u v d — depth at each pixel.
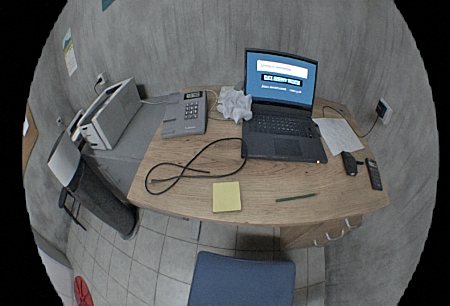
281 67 0.482
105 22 0.375
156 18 0.479
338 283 0.501
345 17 0.323
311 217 0.329
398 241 0.150
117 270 0.696
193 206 0.367
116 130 0.580
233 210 0.349
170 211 0.357
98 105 0.600
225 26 0.538
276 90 0.530
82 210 0.955
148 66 0.688
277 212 0.349
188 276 0.792
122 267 0.730
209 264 0.495
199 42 0.603
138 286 0.668
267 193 0.383
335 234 0.584
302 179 0.402
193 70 0.720
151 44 0.588
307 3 0.367
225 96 0.686
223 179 0.415
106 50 0.534
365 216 0.406
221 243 0.952
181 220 1.055
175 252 0.895
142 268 0.773
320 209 0.338
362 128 0.547
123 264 0.750
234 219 0.345
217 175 0.417
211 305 0.379
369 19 0.217
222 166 0.442
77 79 0.609
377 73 0.331
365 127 0.517
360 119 0.561
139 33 0.522
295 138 0.479
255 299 0.400
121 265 0.738
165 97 0.820
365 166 0.407
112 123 0.541
